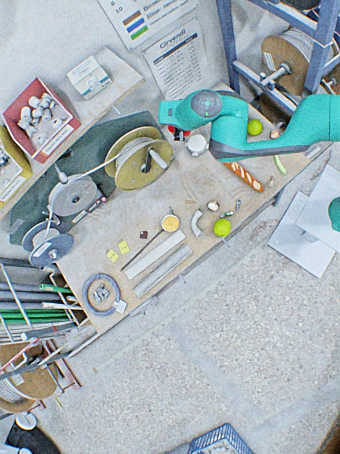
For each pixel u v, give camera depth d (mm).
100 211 1256
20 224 967
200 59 1001
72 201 921
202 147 1136
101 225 1243
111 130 903
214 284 1902
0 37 488
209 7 785
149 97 1033
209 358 1824
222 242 1774
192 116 609
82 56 697
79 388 2034
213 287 1900
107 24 650
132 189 1091
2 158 694
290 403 1615
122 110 1003
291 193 1861
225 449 1570
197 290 1928
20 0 441
